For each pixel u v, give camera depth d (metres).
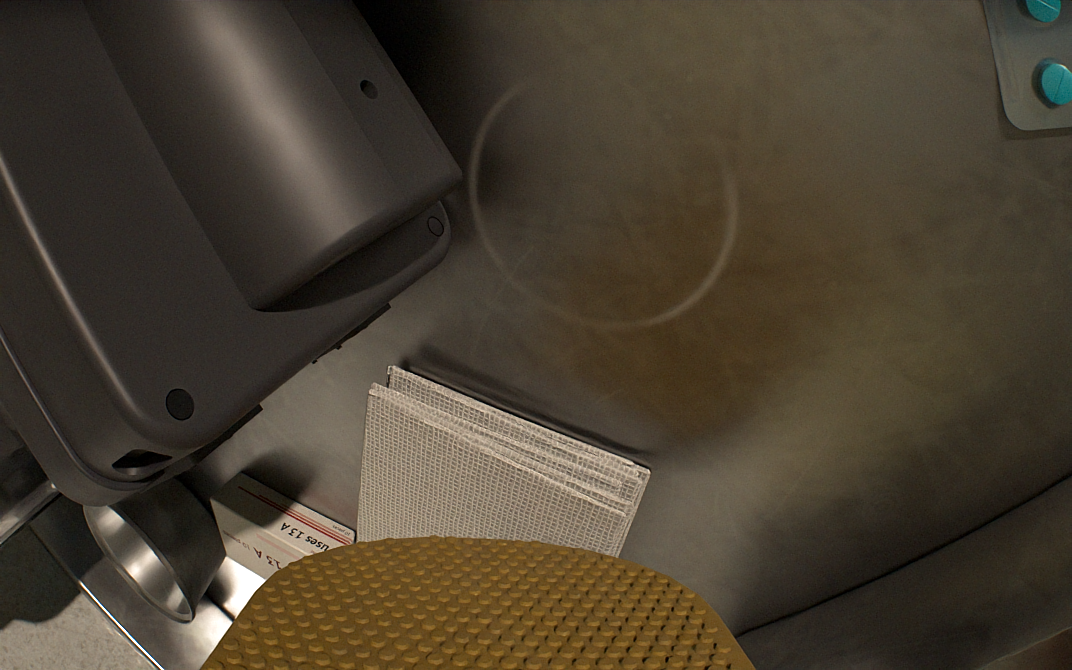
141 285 0.098
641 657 0.113
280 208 0.108
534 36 0.141
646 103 0.138
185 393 0.099
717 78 0.129
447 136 0.160
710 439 0.169
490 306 0.178
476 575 0.146
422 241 0.157
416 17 0.149
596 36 0.135
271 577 0.133
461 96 0.154
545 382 0.182
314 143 0.110
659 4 0.127
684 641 0.119
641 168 0.145
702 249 0.148
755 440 0.164
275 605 0.119
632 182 0.147
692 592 0.141
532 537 0.182
